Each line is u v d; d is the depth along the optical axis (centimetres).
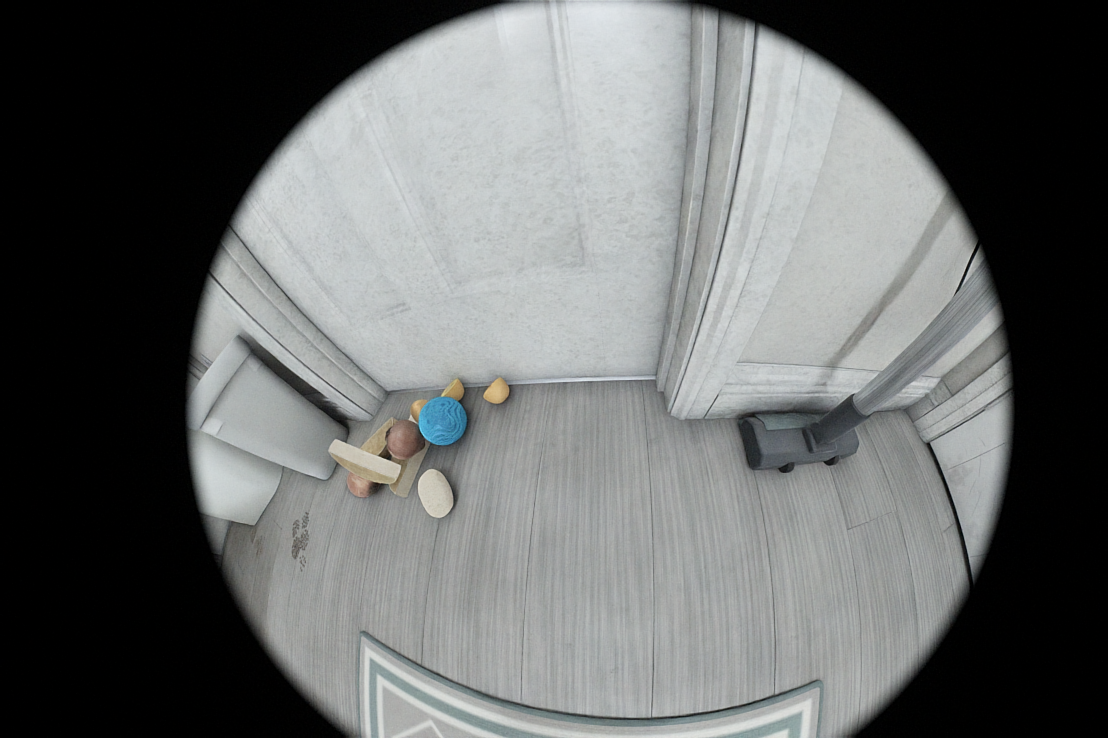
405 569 25.4
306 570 21.6
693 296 21.3
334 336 29.5
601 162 14.3
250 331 13.5
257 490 25.7
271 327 16.7
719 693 14.2
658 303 28.4
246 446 14.8
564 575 25.7
